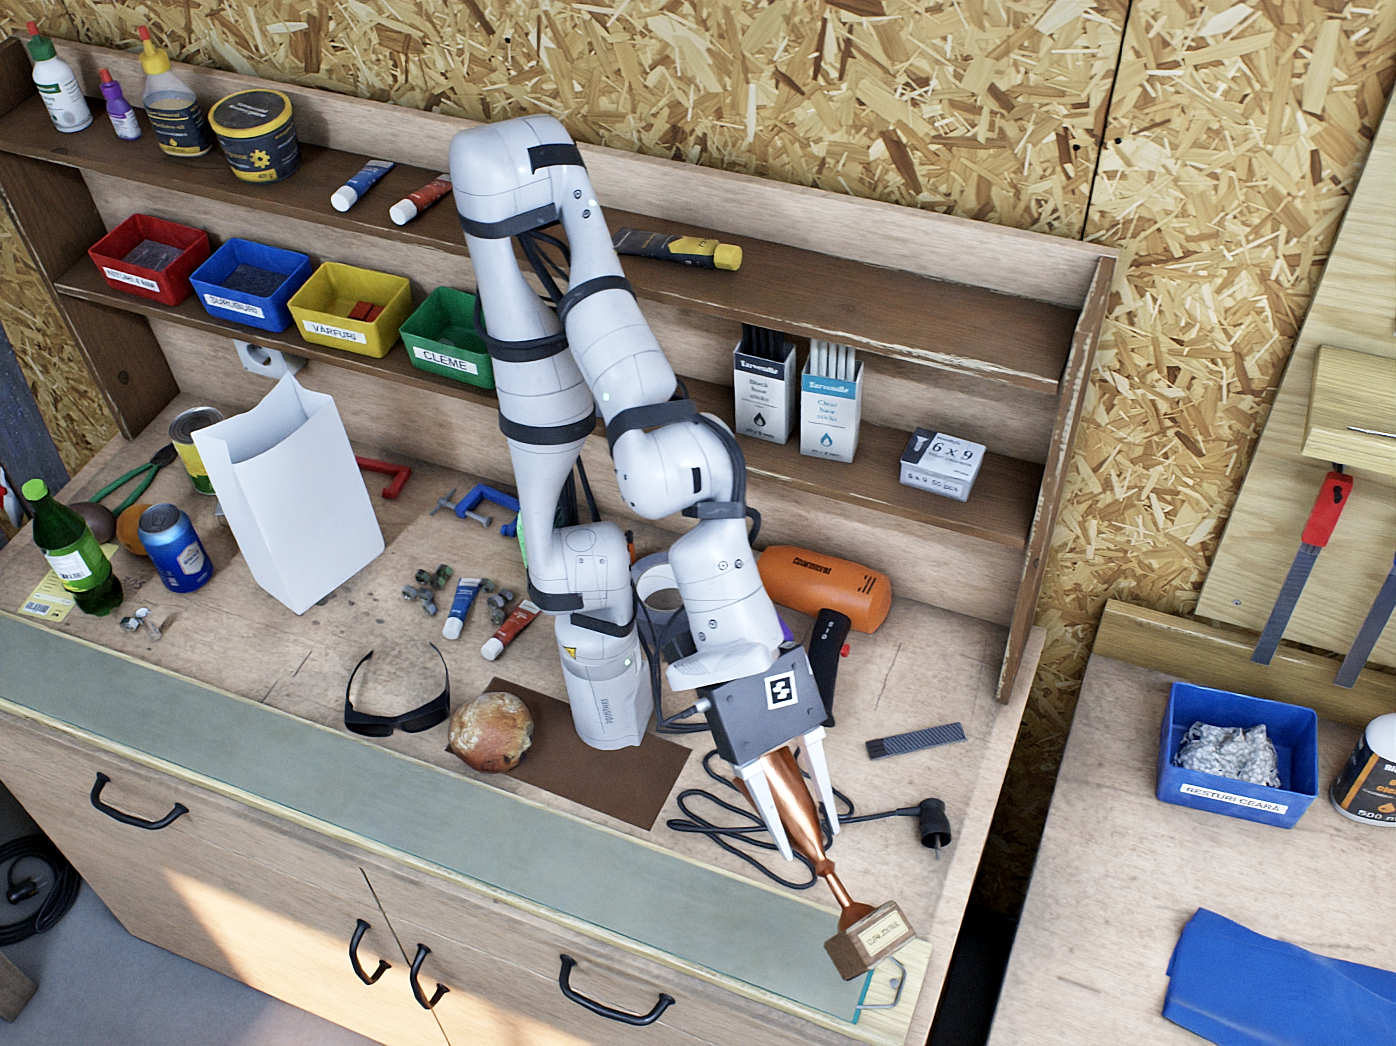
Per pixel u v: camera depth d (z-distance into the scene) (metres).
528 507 1.306
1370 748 1.390
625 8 1.288
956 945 1.954
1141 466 1.448
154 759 1.565
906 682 1.622
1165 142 1.172
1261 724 1.451
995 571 1.608
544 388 1.228
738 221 1.375
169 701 1.618
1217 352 1.306
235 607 1.741
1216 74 1.112
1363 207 1.124
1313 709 1.559
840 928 1.139
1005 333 1.263
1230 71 1.105
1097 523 1.534
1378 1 1.023
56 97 1.535
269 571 1.685
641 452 1.054
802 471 1.457
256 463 1.532
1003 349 1.248
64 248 1.749
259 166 1.460
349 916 1.736
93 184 1.751
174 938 2.203
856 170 1.319
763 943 1.381
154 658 1.689
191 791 1.555
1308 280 1.213
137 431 1.967
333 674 1.662
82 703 1.620
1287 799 1.422
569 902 1.420
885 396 1.471
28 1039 2.280
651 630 1.536
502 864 1.454
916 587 1.687
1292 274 1.215
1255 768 1.453
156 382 1.978
